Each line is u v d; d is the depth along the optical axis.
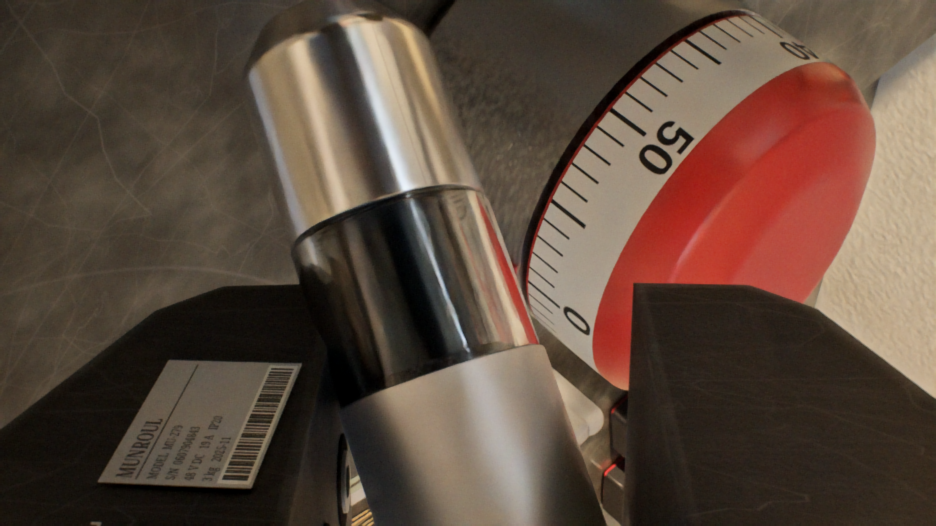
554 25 0.221
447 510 0.106
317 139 0.111
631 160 0.210
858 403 0.106
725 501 0.093
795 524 0.091
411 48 0.116
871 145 0.231
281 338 0.116
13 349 0.208
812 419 0.103
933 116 0.690
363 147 0.110
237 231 0.229
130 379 0.109
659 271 0.209
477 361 0.109
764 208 0.210
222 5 0.197
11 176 0.188
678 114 0.209
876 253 0.777
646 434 0.114
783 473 0.097
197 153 0.212
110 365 0.112
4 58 0.175
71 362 0.219
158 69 0.196
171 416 0.103
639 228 0.208
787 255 0.225
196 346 0.115
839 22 0.346
